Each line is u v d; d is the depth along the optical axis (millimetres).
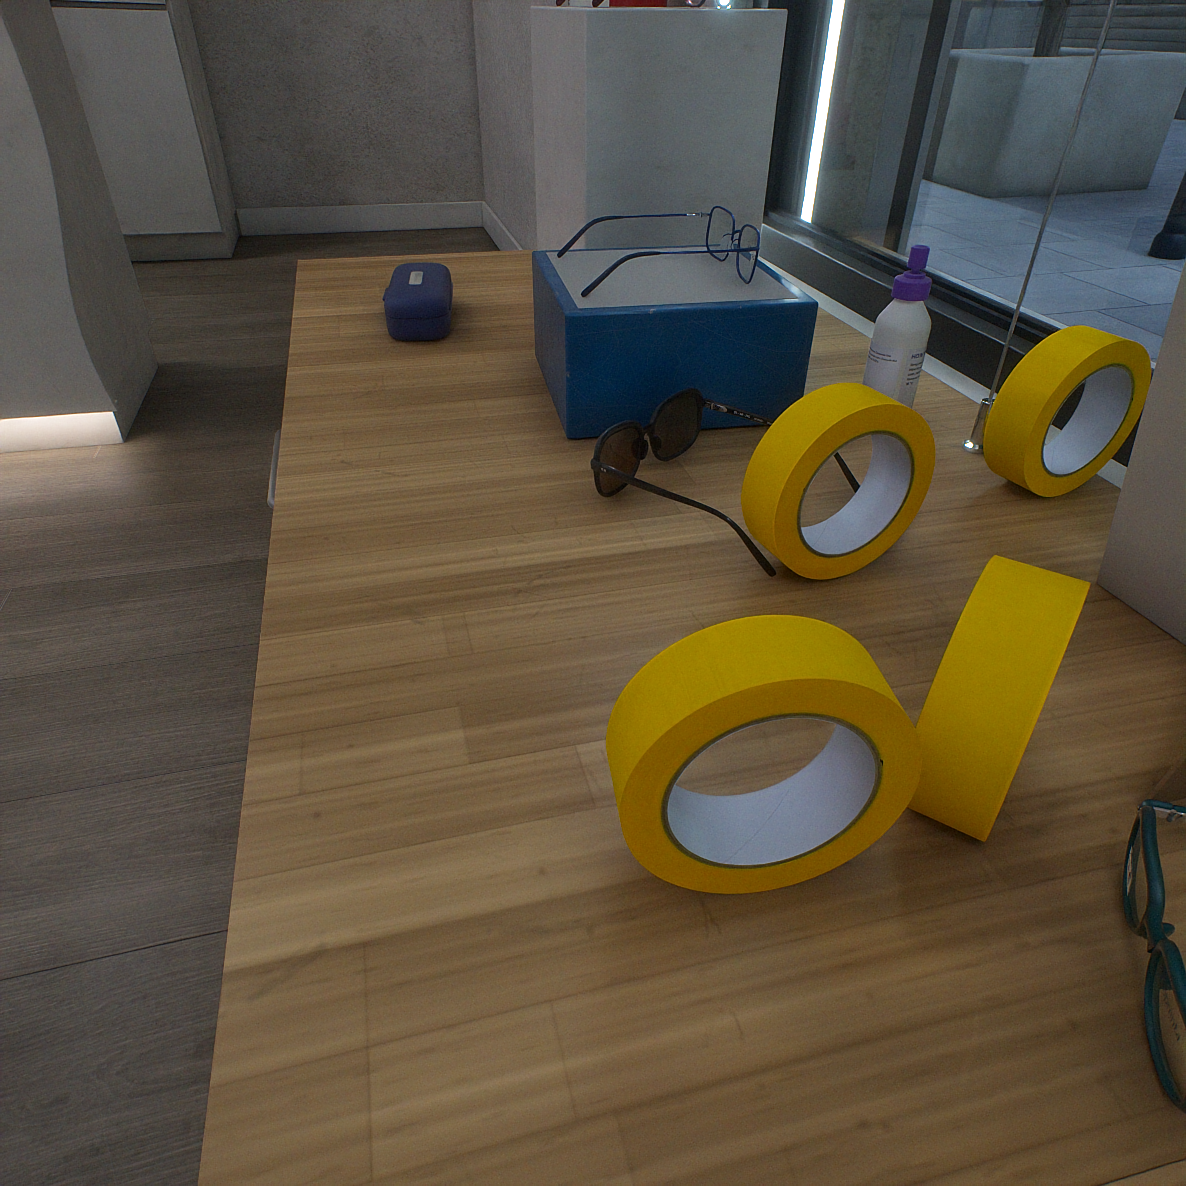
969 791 306
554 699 424
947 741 304
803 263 1073
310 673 438
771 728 408
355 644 459
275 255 3016
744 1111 267
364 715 413
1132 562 482
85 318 1599
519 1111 266
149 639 1198
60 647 1182
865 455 660
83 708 1081
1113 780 383
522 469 635
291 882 334
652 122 810
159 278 2742
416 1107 267
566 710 417
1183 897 334
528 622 477
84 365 1574
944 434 694
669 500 597
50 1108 695
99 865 886
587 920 321
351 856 345
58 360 1559
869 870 342
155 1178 655
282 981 301
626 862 343
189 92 2659
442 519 572
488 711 416
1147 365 571
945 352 831
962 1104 270
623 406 668
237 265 2894
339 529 559
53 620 1233
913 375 669
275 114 3076
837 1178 253
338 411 722
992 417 577
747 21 787
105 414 1688
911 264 632
